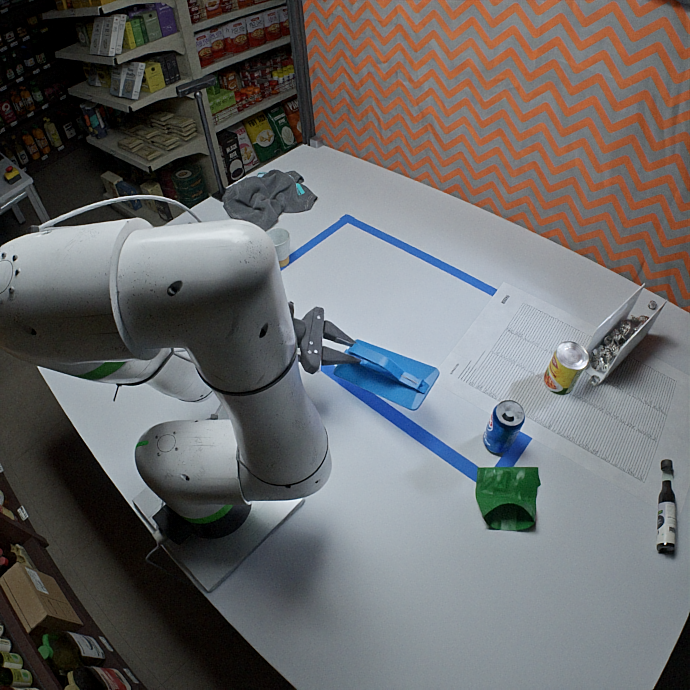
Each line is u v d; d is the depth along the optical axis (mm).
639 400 945
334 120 1648
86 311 325
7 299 325
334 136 1704
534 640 652
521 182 1278
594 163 1076
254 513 832
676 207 975
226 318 342
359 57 1381
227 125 2514
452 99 1260
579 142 1071
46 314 326
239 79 2811
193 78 2130
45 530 1551
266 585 754
